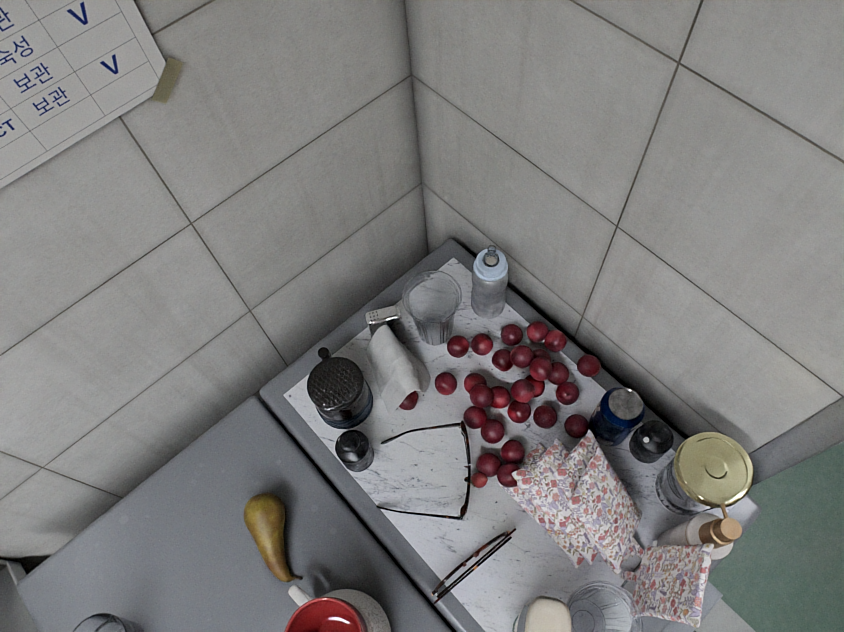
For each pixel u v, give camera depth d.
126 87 0.607
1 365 0.734
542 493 0.817
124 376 0.908
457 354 0.991
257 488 0.934
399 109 0.941
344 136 0.894
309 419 0.980
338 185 0.962
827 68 0.441
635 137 0.638
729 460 0.768
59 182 0.630
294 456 0.954
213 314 0.959
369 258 1.181
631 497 0.839
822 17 0.421
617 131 0.653
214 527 0.910
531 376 0.964
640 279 0.795
